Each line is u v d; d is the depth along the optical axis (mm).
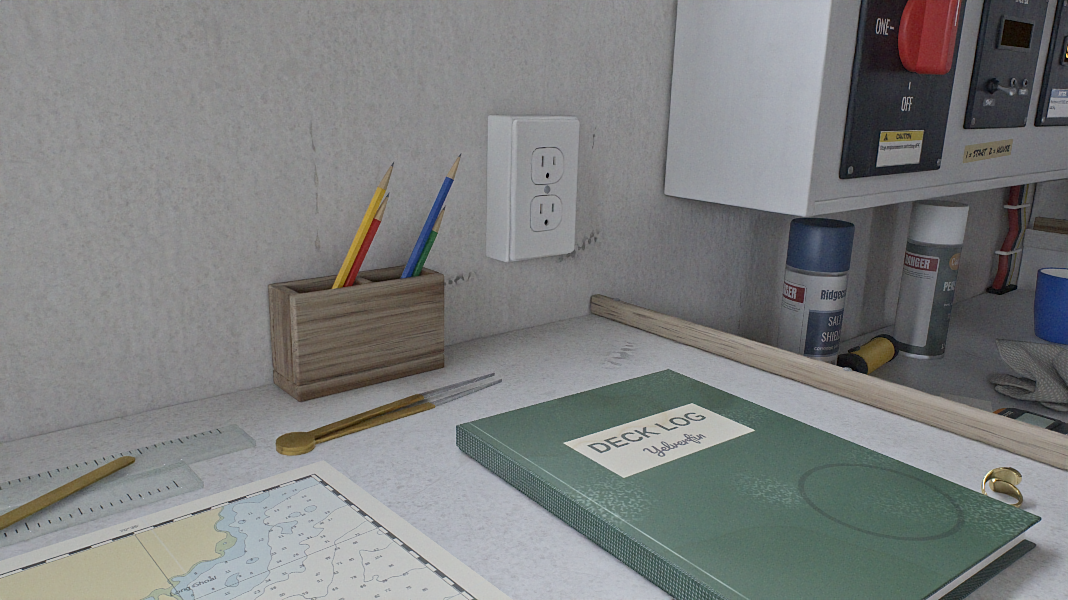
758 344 636
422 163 624
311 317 539
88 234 485
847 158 703
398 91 597
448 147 636
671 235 836
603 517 382
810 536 370
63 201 473
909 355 1055
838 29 663
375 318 571
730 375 623
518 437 465
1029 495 448
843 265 837
